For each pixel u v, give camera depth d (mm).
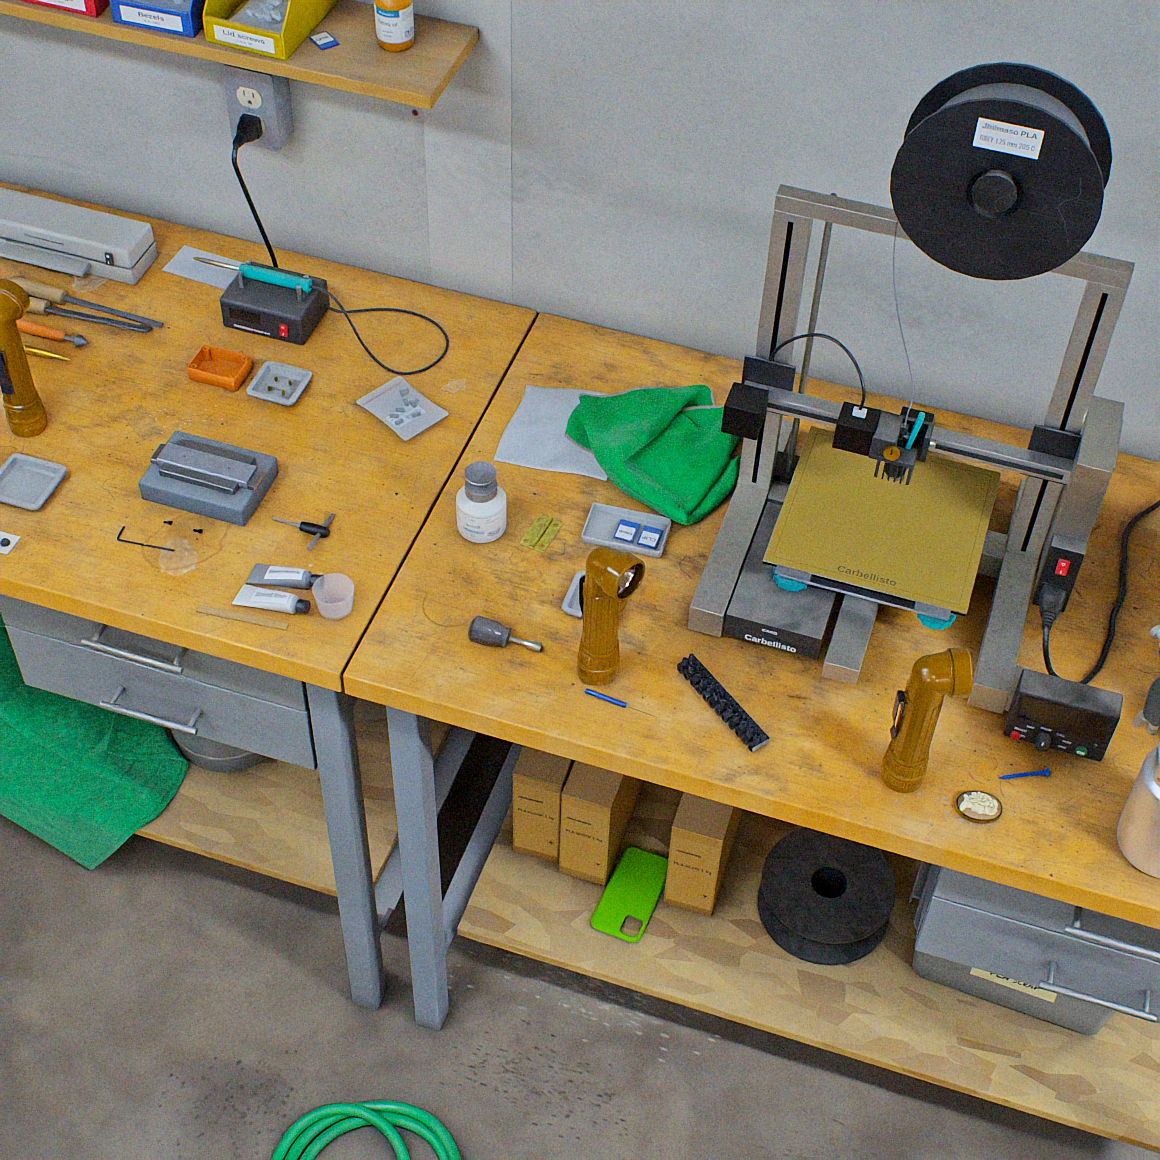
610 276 2336
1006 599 2028
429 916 2416
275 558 2097
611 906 2609
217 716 2220
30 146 2500
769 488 2128
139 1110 2571
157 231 2501
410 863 2326
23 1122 2552
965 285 2167
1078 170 1604
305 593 2062
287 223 2451
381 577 2083
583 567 2106
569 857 2616
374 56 2066
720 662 2017
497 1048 2657
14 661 2868
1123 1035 2513
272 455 2212
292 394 2283
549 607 2062
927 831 1874
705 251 2256
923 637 2054
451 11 2116
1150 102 1918
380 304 2413
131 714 2211
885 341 2269
